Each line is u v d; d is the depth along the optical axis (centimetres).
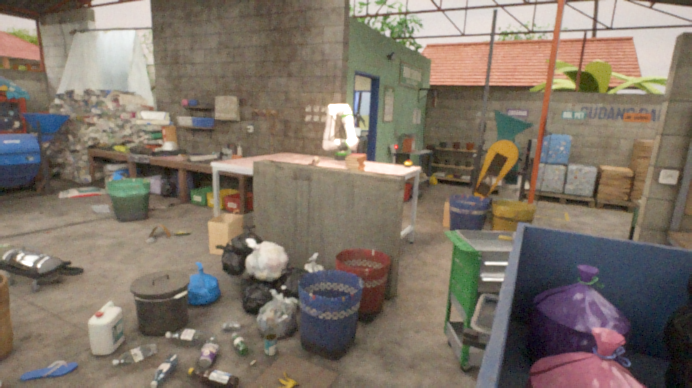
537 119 767.8
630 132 701.7
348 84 516.1
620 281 131.3
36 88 799.0
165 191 599.4
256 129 577.3
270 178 336.0
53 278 296.3
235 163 392.5
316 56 508.9
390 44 628.4
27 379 198.9
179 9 604.7
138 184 503.5
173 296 241.2
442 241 451.8
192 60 611.4
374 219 296.3
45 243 390.4
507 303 81.2
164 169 642.4
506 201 470.7
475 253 200.9
